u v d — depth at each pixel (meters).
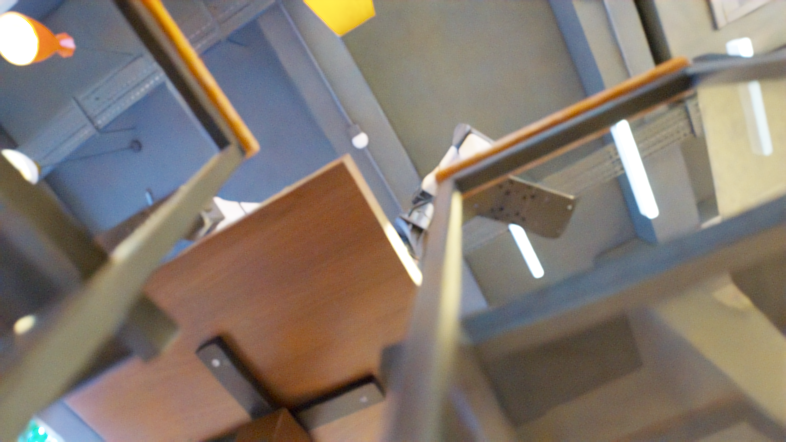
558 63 2.800
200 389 0.573
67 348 0.140
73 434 2.803
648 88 0.360
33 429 0.118
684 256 0.199
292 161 3.017
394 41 2.740
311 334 0.540
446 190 0.362
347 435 0.607
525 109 2.910
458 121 2.935
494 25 2.711
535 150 0.377
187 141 2.948
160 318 0.240
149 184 3.057
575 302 0.210
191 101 0.357
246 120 2.906
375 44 2.745
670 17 2.398
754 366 0.242
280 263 0.502
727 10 2.356
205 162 3.006
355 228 0.487
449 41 2.744
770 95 0.408
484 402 0.204
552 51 2.772
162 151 2.970
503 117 2.928
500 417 0.211
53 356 0.134
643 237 3.165
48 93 2.800
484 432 0.212
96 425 0.600
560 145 0.376
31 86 2.779
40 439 3.921
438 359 0.156
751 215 0.201
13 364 0.126
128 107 2.464
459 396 0.202
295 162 3.020
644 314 0.236
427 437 0.121
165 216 0.231
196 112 0.360
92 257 0.217
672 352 0.243
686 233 0.215
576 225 3.230
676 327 0.237
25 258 0.224
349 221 0.484
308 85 2.520
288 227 0.486
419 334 0.174
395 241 0.515
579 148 3.013
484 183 0.388
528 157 0.380
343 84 2.522
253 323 0.533
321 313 0.528
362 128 2.619
